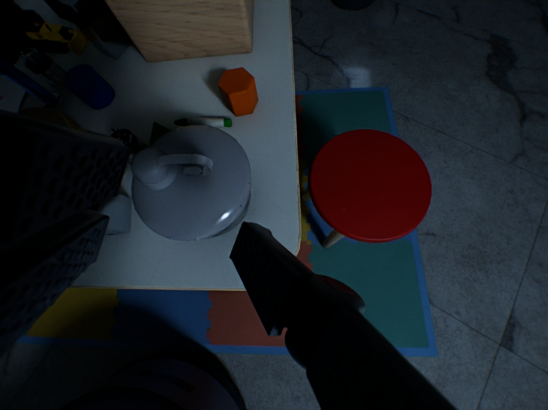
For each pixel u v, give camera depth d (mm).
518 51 853
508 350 587
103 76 305
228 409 493
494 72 835
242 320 660
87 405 410
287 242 220
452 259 664
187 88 285
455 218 696
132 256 228
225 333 653
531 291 621
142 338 667
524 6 916
